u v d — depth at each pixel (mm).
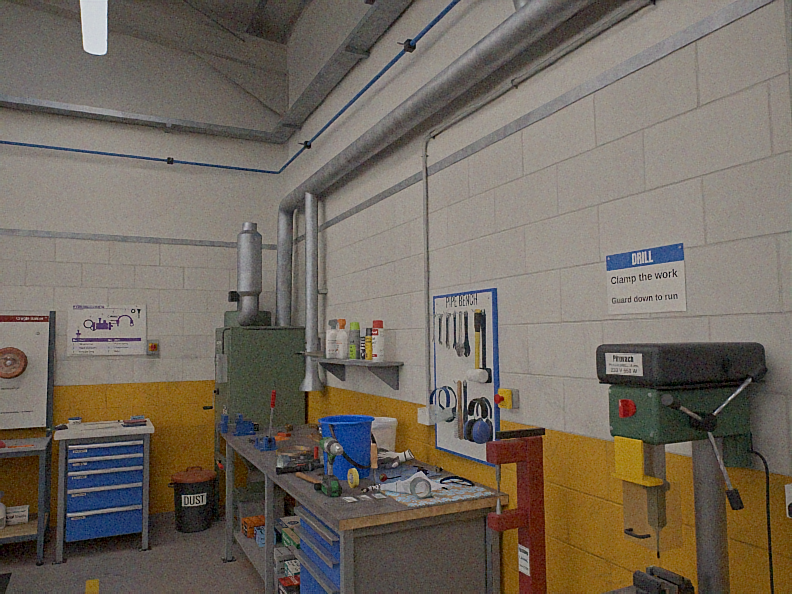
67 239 4882
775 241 1505
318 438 3769
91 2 3734
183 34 5317
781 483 1480
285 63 5717
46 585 3798
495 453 2007
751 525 1546
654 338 1832
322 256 4657
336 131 4429
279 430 4282
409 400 3287
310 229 4514
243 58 5541
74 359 4846
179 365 5194
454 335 2844
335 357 4003
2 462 4585
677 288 1758
